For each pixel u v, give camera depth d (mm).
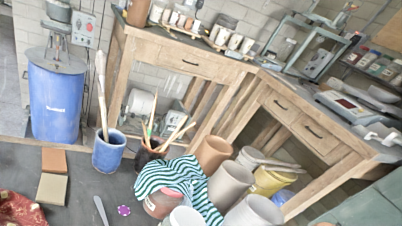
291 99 1243
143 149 536
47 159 525
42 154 532
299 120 1243
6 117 1889
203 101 2119
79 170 545
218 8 1648
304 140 1214
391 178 960
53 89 1438
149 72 1939
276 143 1879
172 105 2217
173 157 2207
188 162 558
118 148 499
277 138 1871
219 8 1649
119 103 1549
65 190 479
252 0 1638
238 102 1671
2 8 3569
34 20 1561
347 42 1426
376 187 1004
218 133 1879
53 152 547
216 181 506
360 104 1100
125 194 534
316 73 1573
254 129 2213
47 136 1713
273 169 1533
